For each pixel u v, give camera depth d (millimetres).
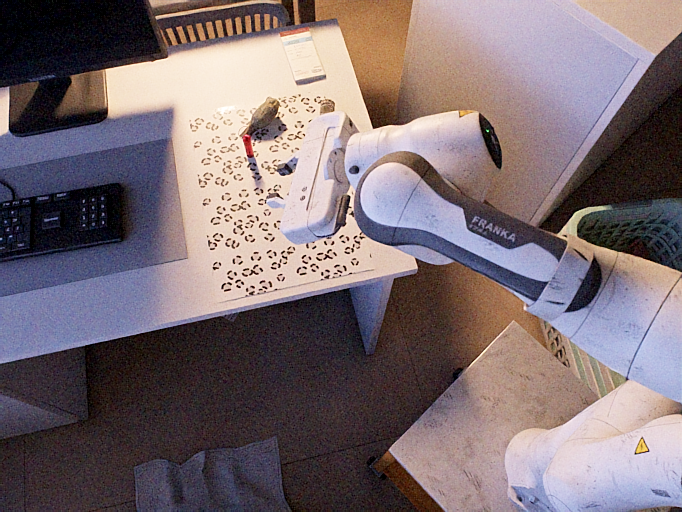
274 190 1176
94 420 1687
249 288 1082
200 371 1754
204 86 1294
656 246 1667
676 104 2230
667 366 470
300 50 1331
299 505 1594
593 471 743
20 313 1056
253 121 1218
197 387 1733
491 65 1454
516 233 510
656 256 1675
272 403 1715
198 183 1183
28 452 1645
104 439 1664
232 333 1808
